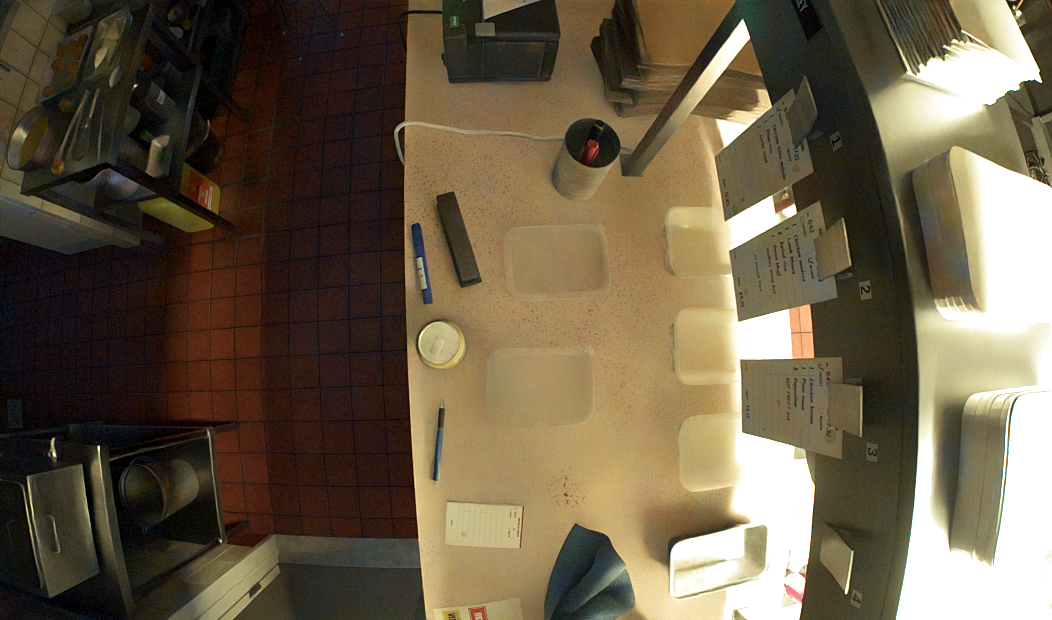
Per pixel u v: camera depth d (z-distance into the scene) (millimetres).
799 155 238
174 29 1371
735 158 318
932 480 158
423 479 603
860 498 199
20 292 1792
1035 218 139
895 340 176
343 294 1799
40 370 1777
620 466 605
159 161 1311
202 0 1386
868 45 169
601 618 583
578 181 555
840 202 208
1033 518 125
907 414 168
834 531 213
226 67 1712
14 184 927
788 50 221
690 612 595
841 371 221
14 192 932
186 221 1659
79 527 847
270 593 1742
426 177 620
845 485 214
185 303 1794
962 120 168
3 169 870
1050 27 734
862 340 202
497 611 594
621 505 603
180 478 1390
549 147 623
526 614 595
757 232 620
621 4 485
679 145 625
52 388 1772
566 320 613
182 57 1248
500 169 621
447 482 603
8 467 754
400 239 1809
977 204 138
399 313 1796
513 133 617
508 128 624
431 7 634
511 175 621
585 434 607
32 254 1802
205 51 1691
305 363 1786
